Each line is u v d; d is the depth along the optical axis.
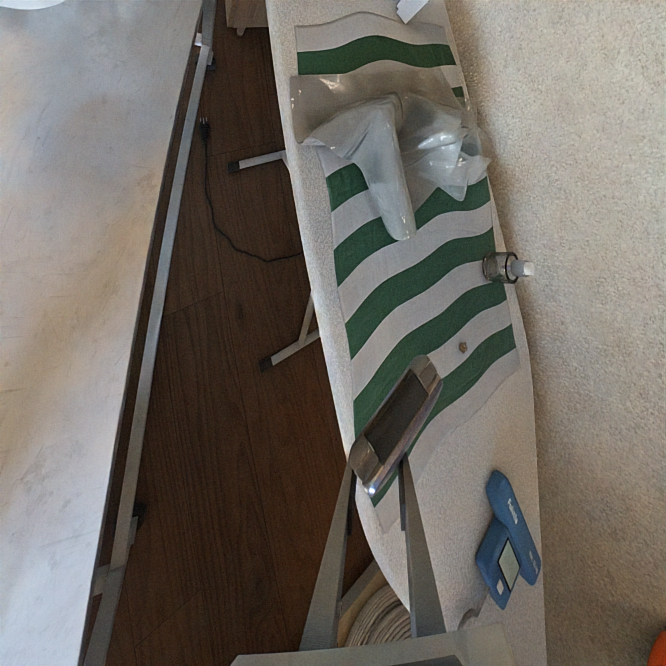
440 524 0.333
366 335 0.353
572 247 0.506
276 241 1.059
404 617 0.745
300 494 0.863
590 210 0.479
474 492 0.371
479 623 0.321
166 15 0.450
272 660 0.050
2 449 0.241
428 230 0.451
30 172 0.310
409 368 0.145
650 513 0.407
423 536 0.098
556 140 0.523
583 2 0.472
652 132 0.405
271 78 1.216
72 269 0.311
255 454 0.832
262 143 1.127
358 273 0.371
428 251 0.440
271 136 1.155
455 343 0.422
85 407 0.285
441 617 0.074
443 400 0.385
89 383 0.293
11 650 0.207
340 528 0.101
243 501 0.779
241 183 1.043
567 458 0.519
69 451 0.268
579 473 0.500
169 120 0.417
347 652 0.052
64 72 0.354
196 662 0.617
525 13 0.556
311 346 1.023
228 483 0.773
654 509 0.402
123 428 0.683
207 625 0.651
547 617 0.560
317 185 0.373
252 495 0.795
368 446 0.120
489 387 0.433
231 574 0.711
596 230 0.472
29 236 0.296
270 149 1.139
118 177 0.363
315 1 0.444
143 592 0.608
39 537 0.238
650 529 0.406
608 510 0.458
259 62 1.202
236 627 0.680
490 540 0.350
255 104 1.150
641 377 0.420
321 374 1.013
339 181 0.391
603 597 0.464
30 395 0.263
